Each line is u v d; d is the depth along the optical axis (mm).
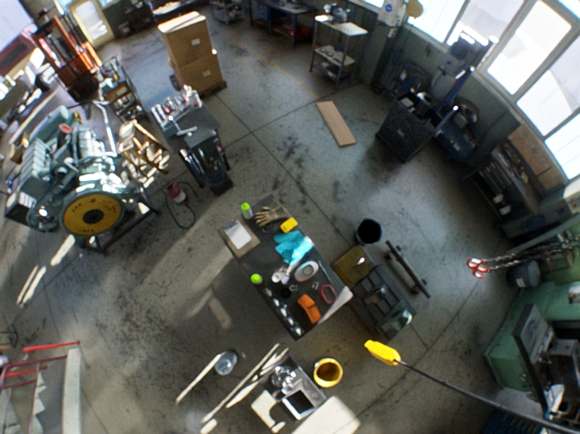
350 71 3632
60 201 1587
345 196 2807
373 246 2592
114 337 2160
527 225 2140
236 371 2115
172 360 2123
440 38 2121
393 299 2243
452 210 2769
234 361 1968
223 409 1951
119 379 1977
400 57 2815
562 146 1362
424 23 2138
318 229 2658
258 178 2880
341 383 2067
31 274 2339
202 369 2107
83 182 1637
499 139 2254
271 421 1914
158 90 3582
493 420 1576
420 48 2468
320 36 3943
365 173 2929
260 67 3739
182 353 2158
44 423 1120
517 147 2019
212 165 2139
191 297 2378
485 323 2203
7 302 2111
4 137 3672
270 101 3379
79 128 1658
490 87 1922
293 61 3825
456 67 1519
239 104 3357
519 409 1593
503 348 1839
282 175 2897
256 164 2952
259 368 2133
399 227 2674
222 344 2214
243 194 2803
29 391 1626
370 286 2296
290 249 1755
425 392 1960
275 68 3726
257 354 2186
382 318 2168
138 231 2629
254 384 2068
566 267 1588
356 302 2241
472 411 1762
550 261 1923
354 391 2028
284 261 1735
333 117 3220
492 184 2363
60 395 1467
